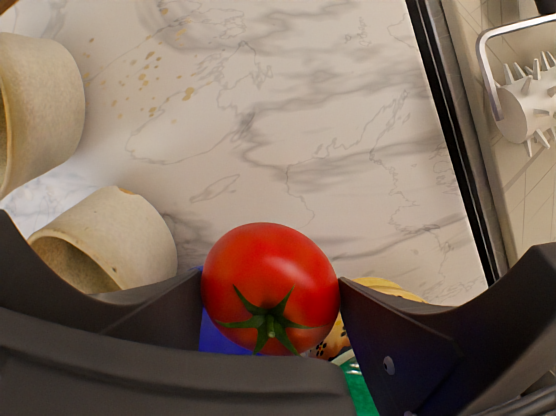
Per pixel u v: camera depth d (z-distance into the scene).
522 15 0.230
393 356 0.077
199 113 0.151
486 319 0.050
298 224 0.186
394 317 0.078
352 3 0.180
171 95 0.142
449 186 0.226
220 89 0.155
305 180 0.184
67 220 0.073
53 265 0.074
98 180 0.122
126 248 0.093
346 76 0.186
